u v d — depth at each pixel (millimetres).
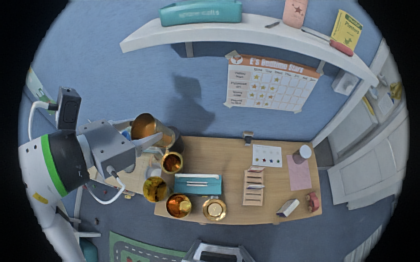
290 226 1039
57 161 96
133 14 214
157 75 399
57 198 90
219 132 673
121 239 961
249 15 210
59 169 97
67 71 316
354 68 143
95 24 201
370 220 755
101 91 450
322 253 781
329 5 132
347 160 955
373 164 593
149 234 1038
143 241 990
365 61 204
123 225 1056
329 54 145
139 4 193
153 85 436
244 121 581
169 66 370
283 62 321
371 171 607
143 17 228
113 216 1093
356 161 827
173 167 609
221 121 595
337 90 320
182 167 569
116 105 533
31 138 70
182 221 1128
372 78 135
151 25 195
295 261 814
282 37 148
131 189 793
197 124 628
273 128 605
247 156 630
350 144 989
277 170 588
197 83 426
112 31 241
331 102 406
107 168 164
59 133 114
